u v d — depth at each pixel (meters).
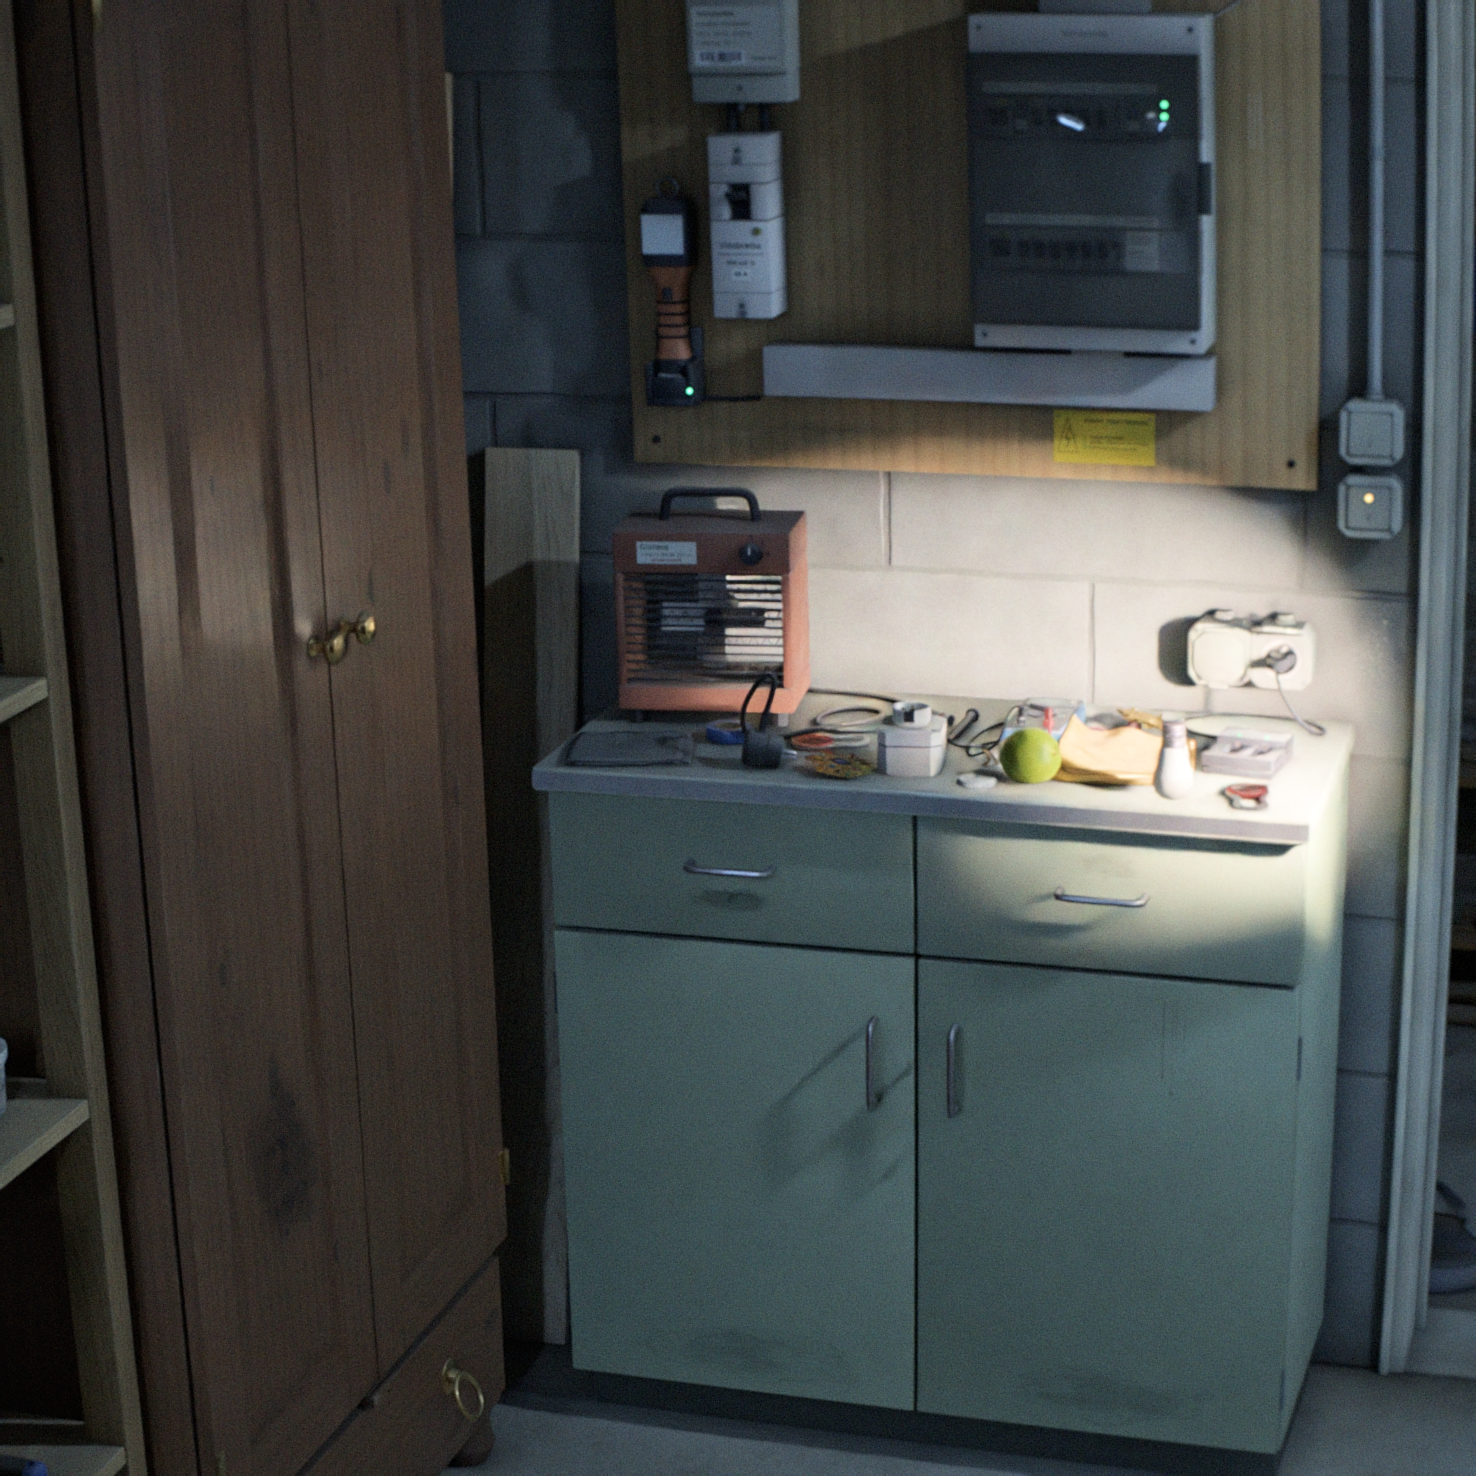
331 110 3.162
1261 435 3.685
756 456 3.923
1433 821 3.794
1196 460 3.725
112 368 2.804
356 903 3.395
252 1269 3.243
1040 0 3.543
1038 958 3.630
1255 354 3.653
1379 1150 3.969
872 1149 3.793
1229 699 3.834
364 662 3.371
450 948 3.655
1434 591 3.693
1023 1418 3.848
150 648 2.909
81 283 2.782
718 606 3.885
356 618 3.326
